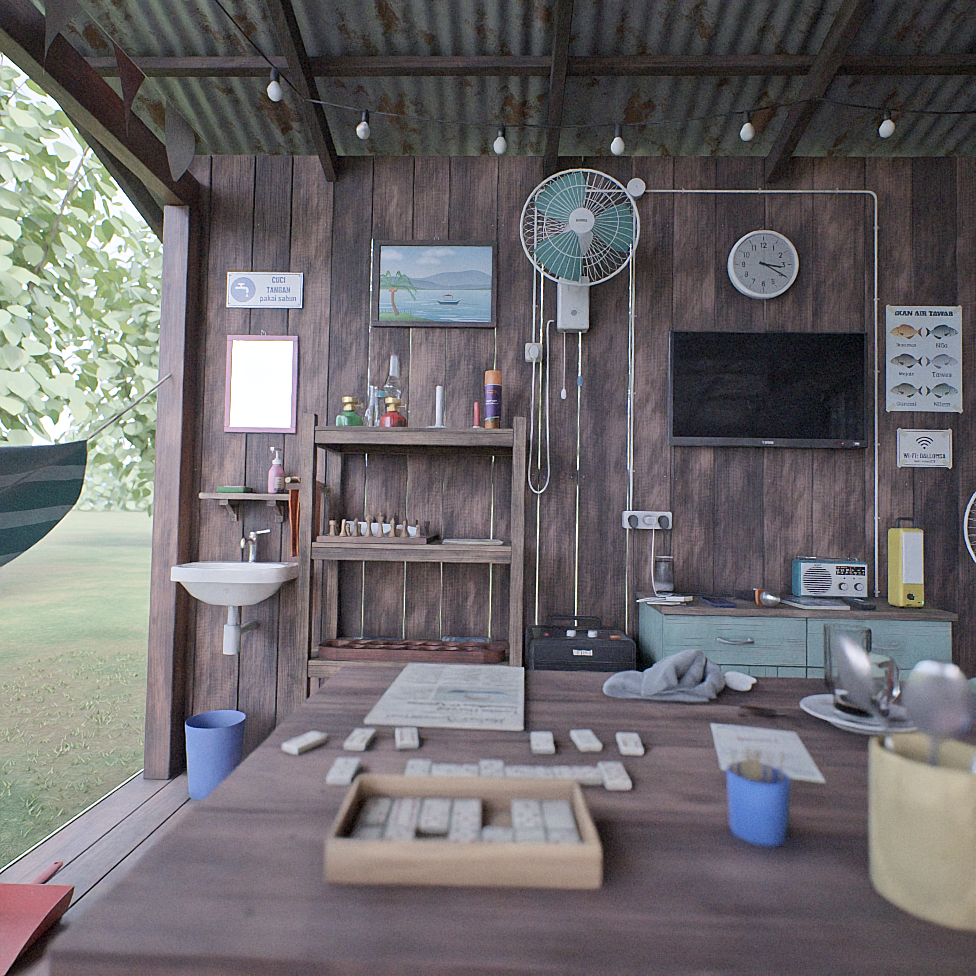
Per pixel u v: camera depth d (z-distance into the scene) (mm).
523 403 2392
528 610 2364
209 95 2262
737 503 2353
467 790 561
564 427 2383
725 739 751
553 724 796
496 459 2388
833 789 622
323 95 2256
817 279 2373
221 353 2434
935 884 420
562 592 2362
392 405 2128
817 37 2013
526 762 674
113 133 1920
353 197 2439
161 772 2284
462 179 2428
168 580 2308
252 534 2353
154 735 2290
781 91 2185
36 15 1602
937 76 2120
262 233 2445
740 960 380
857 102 2214
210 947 382
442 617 2373
